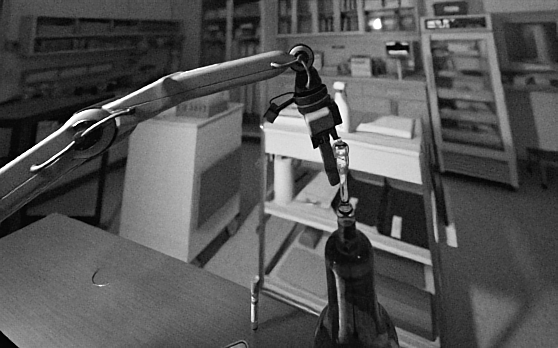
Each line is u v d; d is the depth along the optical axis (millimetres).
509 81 2656
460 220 2015
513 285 1530
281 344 490
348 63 3506
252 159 3004
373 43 3539
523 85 2520
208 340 501
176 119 1792
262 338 500
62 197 2585
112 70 3427
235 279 1610
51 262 698
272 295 1355
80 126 393
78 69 3134
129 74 3440
